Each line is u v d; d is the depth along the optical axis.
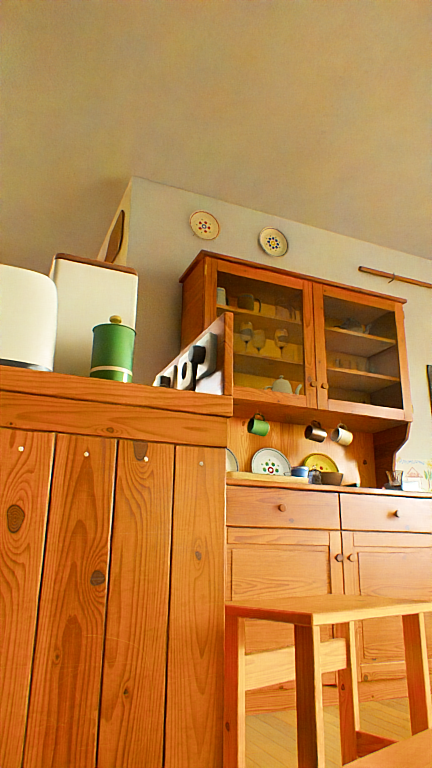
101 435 0.891
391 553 2.398
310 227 3.371
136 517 0.880
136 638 0.832
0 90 2.412
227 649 1.002
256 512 2.184
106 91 2.410
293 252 3.261
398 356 2.923
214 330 1.086
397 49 2.191
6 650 0.758
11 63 2.278
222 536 0.931
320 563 2.243
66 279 1.116
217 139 2.680
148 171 2.911
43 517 0.823
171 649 0.848
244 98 2.437
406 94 2.404
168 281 2.858
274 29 2.115
